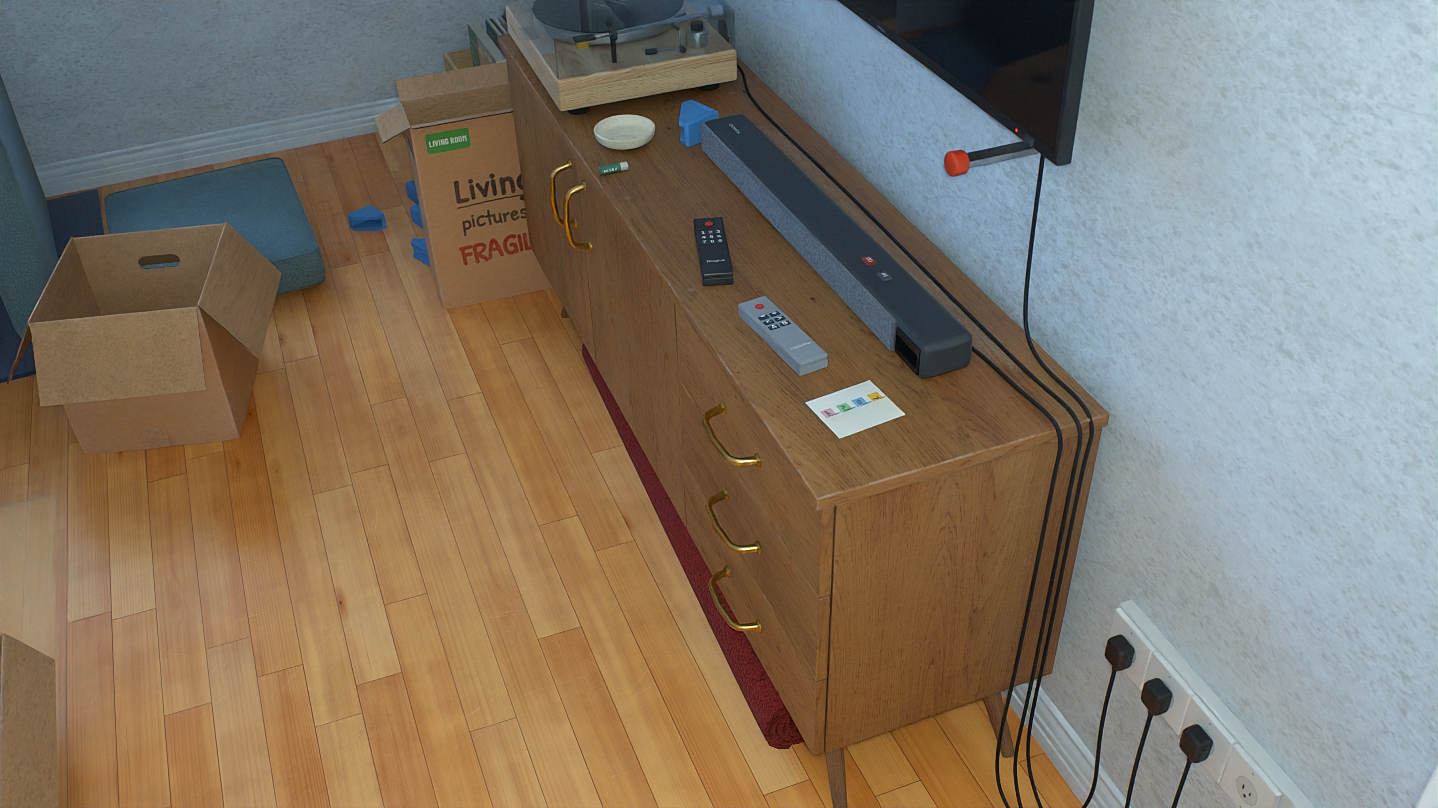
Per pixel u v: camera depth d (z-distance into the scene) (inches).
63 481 107.75
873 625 69.30
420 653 91.83
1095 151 63.58
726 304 74.76
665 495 98.44
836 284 74.32
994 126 71.83
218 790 82.90
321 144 156.54
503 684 89.41
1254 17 51.21
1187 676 66.00
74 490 106.80
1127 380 65.87
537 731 86.15
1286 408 55.18
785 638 73.69
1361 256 49.08
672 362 82.15
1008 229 73.18
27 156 136.19
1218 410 59.57
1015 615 73.73
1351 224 49.16
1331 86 48.36
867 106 86.15
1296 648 58.35
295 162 152.96
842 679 71.06
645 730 86.00
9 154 115.18
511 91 110.41
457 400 115.18
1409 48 44.56
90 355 102.48
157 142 150.04
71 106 144.09
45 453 110.78
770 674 78.57
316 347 122.33
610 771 83.46
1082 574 74.84
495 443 110.26
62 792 82.94
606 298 95.44
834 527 63.82
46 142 145.27
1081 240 66.65
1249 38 51.77
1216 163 55.53
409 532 101.79
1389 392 49.42
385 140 114.86
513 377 117.67
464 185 119.66
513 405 114.38
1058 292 69.93
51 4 137.29
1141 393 65.00
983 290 77.63
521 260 126.30
